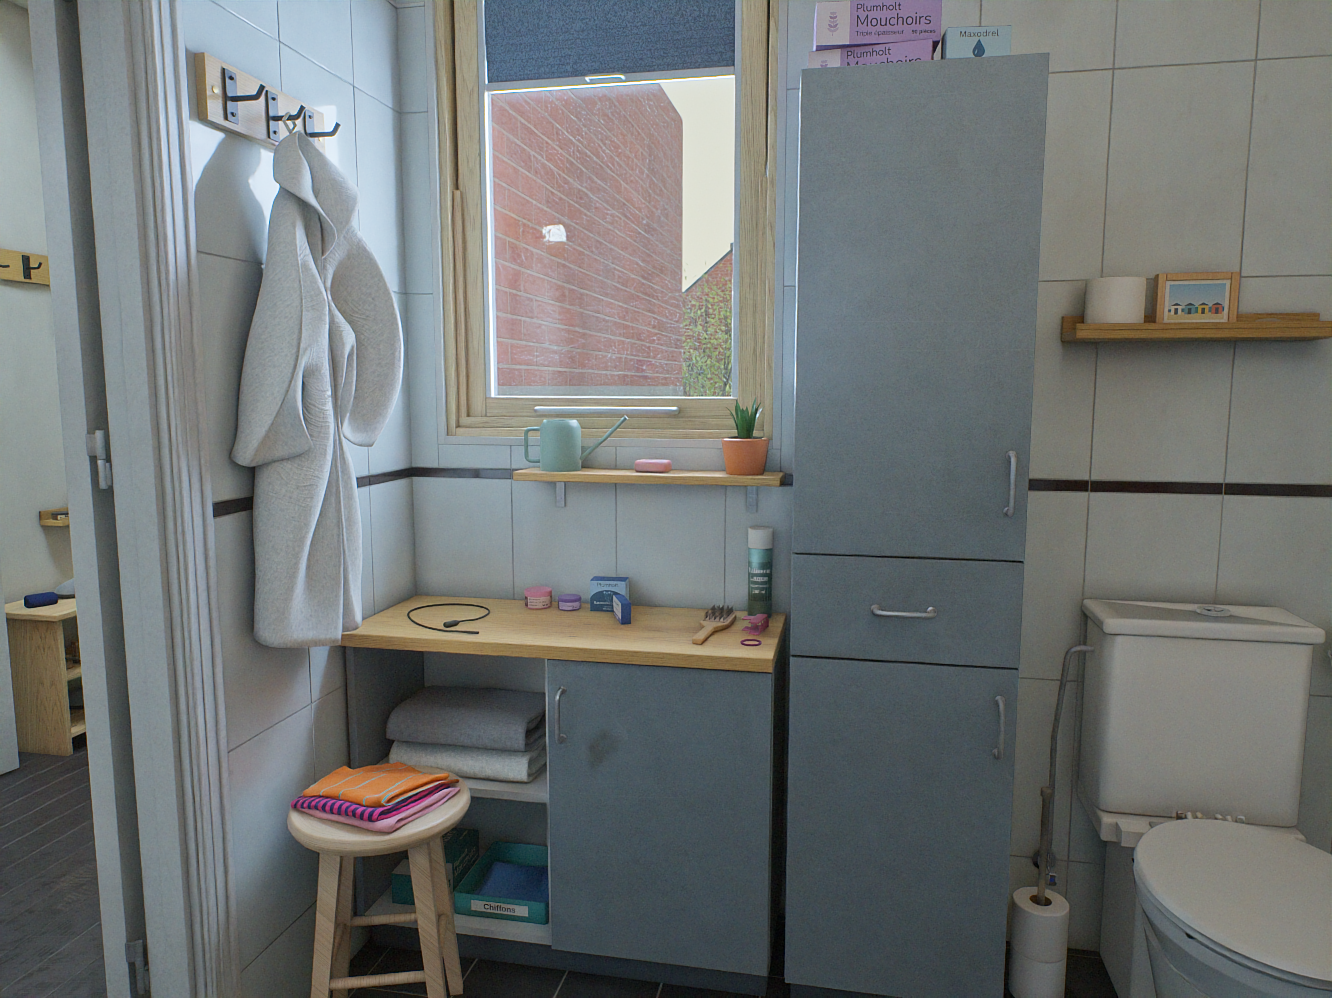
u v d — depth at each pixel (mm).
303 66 1713
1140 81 1773
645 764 1770
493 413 2167
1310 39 1708
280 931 1709
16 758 2915
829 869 1710
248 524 1590
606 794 1793
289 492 1567
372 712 1970
